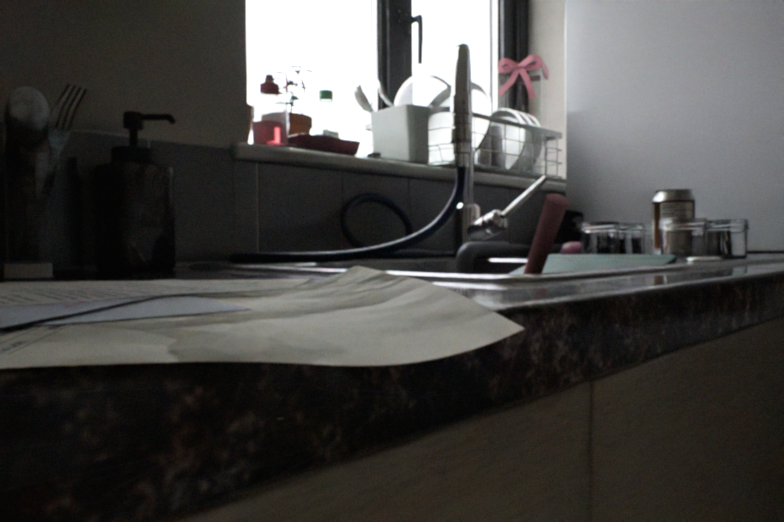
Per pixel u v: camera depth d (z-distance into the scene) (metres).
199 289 0.310
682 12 1.176
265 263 0.766
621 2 1.265
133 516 0.130
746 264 0.656
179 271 0.593
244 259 0.748
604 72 1.296
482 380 0.216
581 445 0.305
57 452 0.119
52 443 0.119
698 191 1.161
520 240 1.295
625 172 1.267
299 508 0.184
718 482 0.451
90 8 0.695
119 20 0.717
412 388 0.190
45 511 0.118
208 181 0.791
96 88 0.700
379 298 0.222
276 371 0.155
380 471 0.208
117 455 0.127
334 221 0.939
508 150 1.465
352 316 0.194
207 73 0.796
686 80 1.173
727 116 1.121
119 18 0.717
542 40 1.816
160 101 0.753
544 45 1.811
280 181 0.868
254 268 0.592
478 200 1.192
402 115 1.148
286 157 0.861
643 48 1.233
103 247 0.632
